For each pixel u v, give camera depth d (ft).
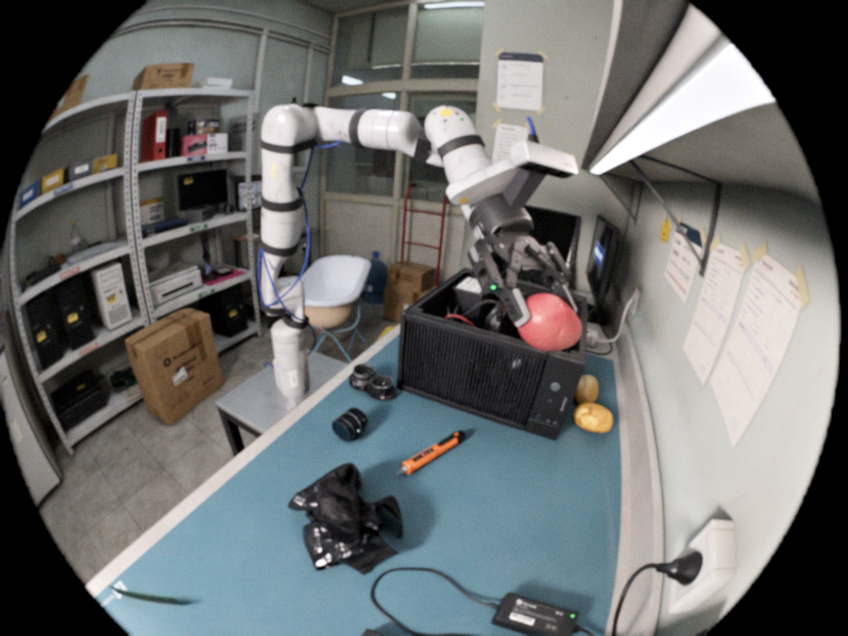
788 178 0.460
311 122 1.843
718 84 0.207
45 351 3.177
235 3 5.010
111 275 4.422
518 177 1.239
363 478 1.773
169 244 6.668
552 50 3.773
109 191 4.684
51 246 3.647
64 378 4.440
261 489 1.599
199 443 5.029
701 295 1.562
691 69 0.225
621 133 0.849
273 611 1.003
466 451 2.018
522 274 1.326
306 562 1.267
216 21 4.937
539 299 1.200
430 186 9.987
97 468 3.769
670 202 2.380
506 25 3.845
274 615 0.986
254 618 0.945
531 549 1.399
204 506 1.410
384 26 8.155
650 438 1.759
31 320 2.782
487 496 1.711
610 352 3.279
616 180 4.229
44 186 2.426
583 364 1.849
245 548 1.260
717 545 0.594
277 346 2.821
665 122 0.500
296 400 3.004
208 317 5.865
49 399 3.945
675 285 2.062
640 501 1.488
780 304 0.726
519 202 1.310
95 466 3.783
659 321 2.319
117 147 4.438
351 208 11.044
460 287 2.976
